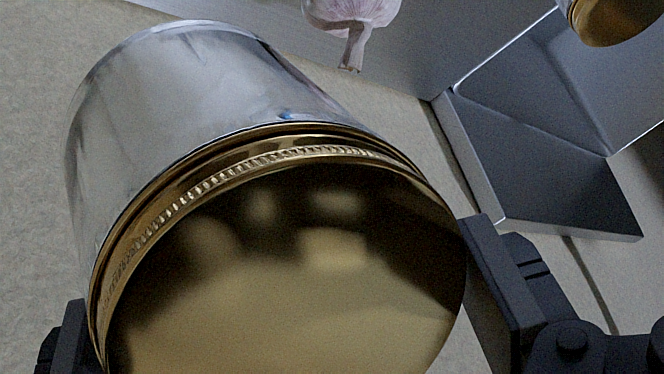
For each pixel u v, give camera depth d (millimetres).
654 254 902
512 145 612
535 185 600
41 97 275
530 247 128
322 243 111
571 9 350
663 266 911
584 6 338
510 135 623
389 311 126
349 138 115
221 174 101
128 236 104
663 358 90
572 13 352
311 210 107
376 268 119
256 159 103
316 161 104
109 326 101
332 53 461
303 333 119
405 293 125
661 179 1277
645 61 844
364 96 496
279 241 107
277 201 104
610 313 635
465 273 130
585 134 841
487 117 603
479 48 518
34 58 283
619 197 822
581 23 346
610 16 349
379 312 125
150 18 363
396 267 121
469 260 127
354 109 474
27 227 237
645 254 861
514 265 118
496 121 615
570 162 729
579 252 656
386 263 120
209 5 378
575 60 917
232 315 110
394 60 495
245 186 100
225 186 99
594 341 97
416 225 119
